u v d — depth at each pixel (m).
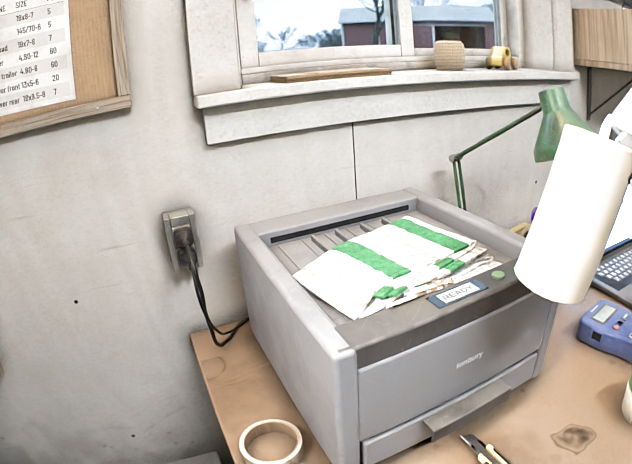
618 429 0.478
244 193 0.823
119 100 0.660
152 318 0.814
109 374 0.804
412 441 0.518
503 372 0.566
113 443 0.851
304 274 0.611
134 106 0.691
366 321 0.466
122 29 0.626
